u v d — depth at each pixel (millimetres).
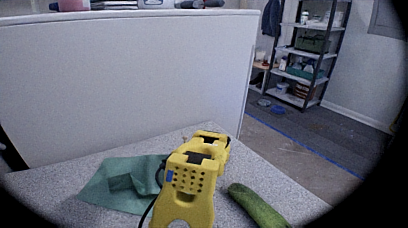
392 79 1565
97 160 464
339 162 1358
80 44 397
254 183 394
